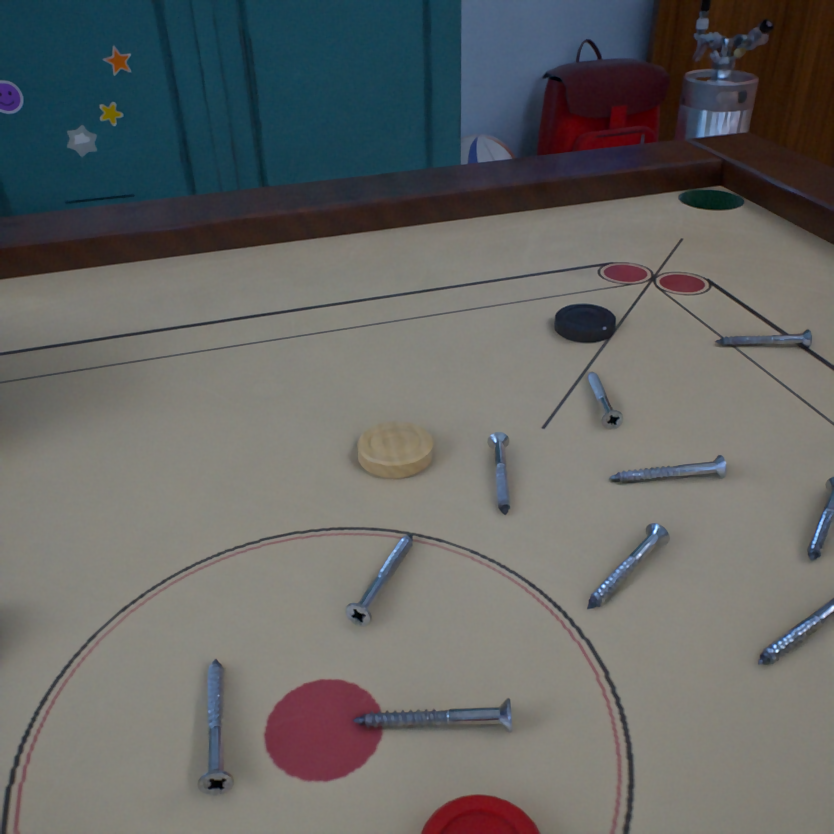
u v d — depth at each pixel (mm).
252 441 351
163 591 279
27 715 239
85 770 224
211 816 212
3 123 1362
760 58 2145
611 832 206
